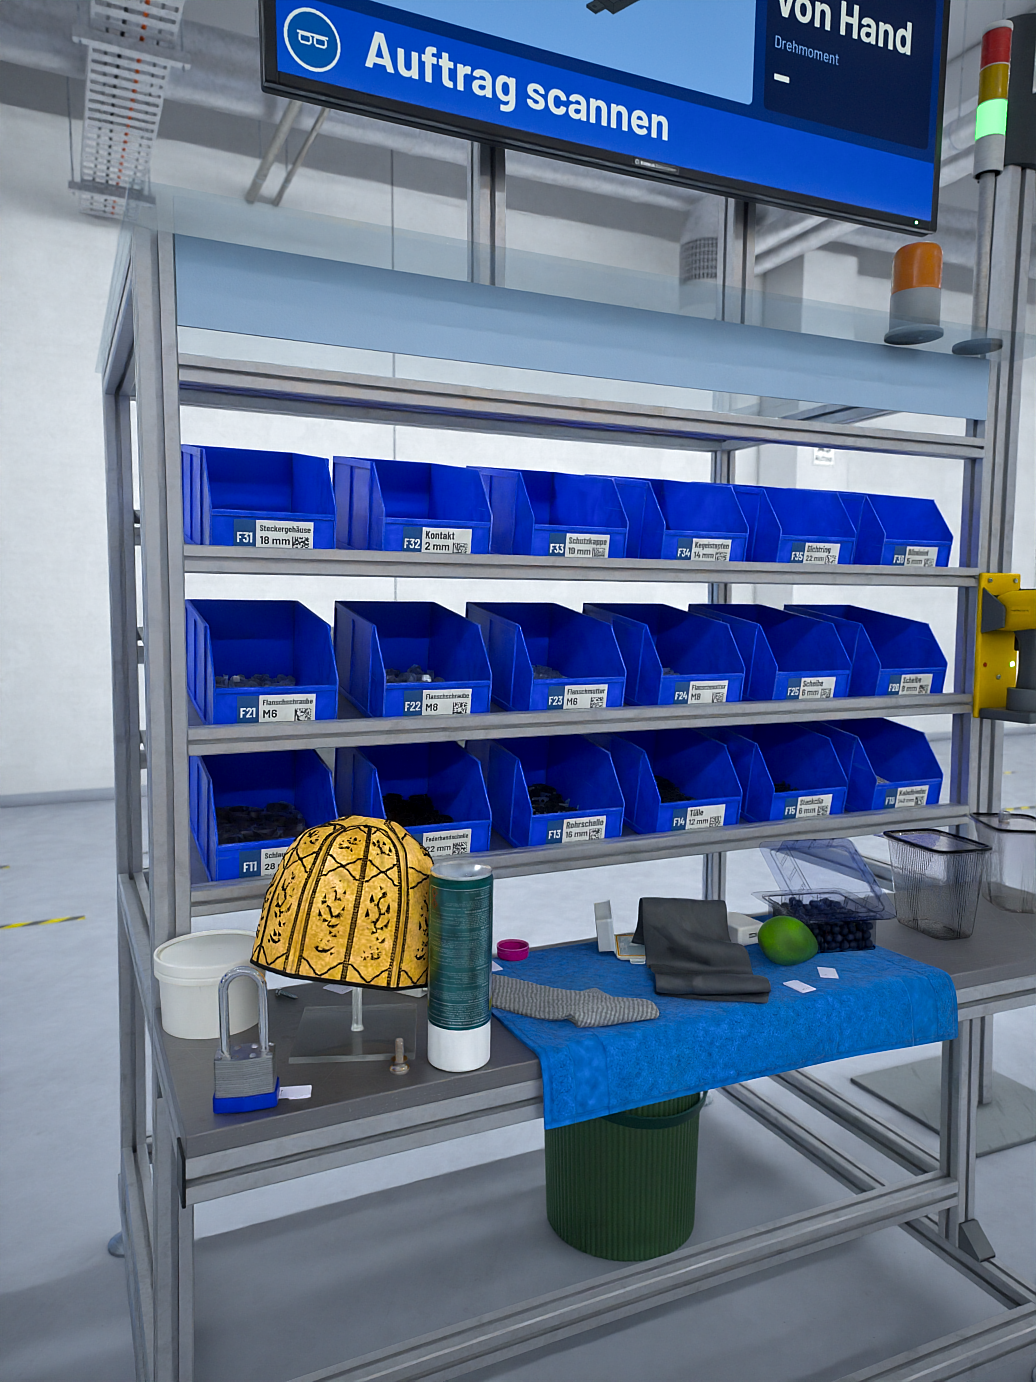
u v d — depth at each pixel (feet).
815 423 4.624
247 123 19.729
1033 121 6.994
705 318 4.328
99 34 12.665
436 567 3.915
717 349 4.364
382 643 4.674
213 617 4.320
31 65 15.996
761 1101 6.947
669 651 5.215
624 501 4.710
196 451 3.776
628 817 4.759
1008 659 5.232
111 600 5.431
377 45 3.712
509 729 4.071
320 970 2.956
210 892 3.608
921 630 5.350
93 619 19.174
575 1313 4.416
